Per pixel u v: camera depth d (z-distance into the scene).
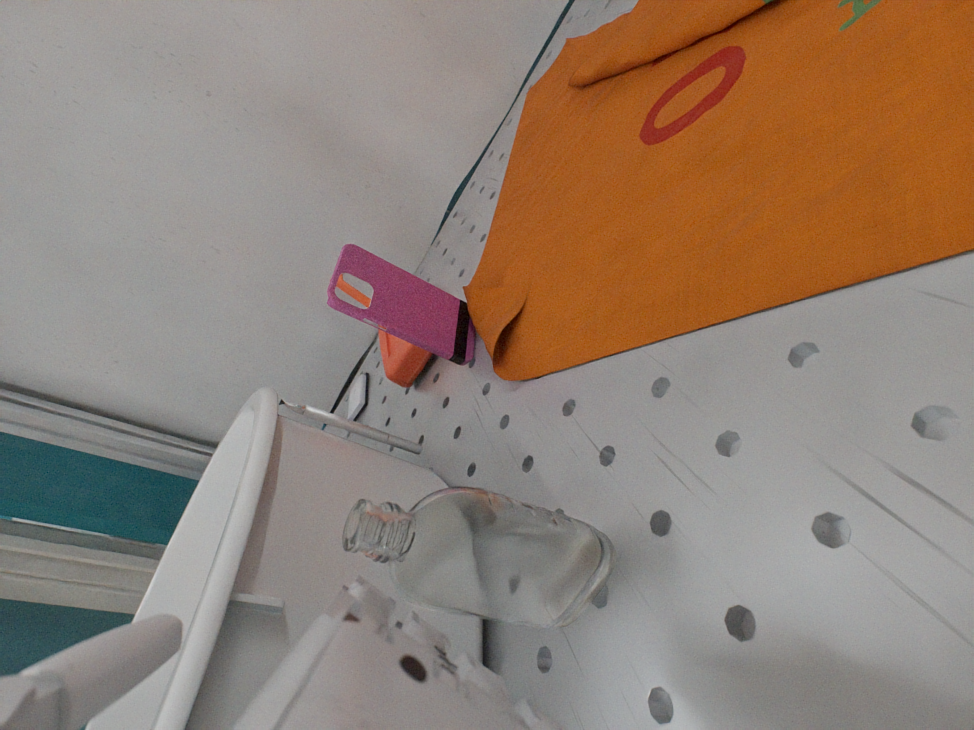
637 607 0.221
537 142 0.551
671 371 0.260
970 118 0.187
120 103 0.576
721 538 0.203
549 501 0.298
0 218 0.604
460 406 0.448
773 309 0.226
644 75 0.411
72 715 0.084
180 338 0.731
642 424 0.262
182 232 0.657
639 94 0.405
